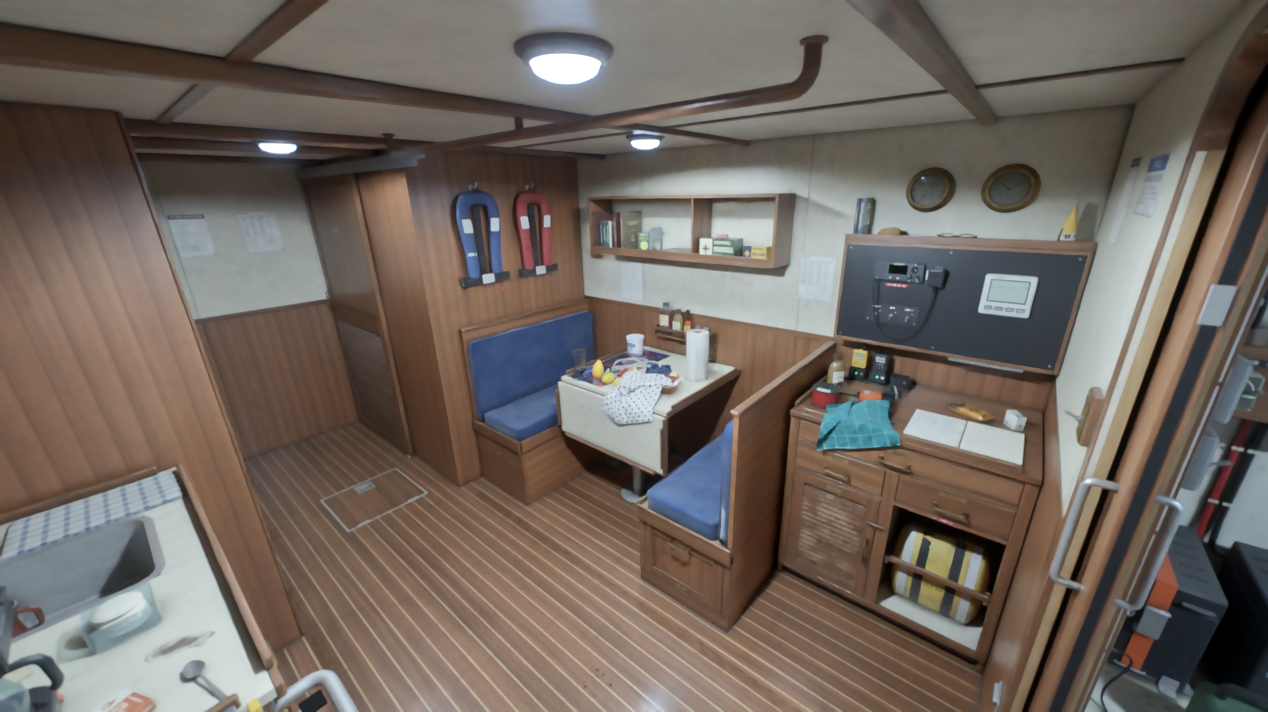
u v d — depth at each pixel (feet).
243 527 5.464
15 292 3.899
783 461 6.562
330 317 11.285
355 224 9.013
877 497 5.747
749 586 6.479
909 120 5.657
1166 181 2.789
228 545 5.385
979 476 4.958
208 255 9.387
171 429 4.814
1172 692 4.064
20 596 3.631
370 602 6.727
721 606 6.085
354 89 3.222
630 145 7.863
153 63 2.498
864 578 6.159
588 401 8.073
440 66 2.981
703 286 8.810
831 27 2.410
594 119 3.688
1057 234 5.452
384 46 2.574
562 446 9.191
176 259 9.048
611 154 9.384
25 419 4.070
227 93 3.602
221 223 9.447
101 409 4.407
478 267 8.553
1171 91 3.273
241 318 9.985
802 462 6.294
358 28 2.298
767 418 5.760
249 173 9.629
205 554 3.628
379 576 7.189
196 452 5.003
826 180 6.916
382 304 9.422
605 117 3.614
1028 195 5.389
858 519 6.004
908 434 5.445
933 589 5.854
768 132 6.523
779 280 7.805
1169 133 3.019
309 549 7.775
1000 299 5.527
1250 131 2.175
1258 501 4.379
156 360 4.629
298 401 11.109
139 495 4.351
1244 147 2.197
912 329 6.276
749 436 5.427
